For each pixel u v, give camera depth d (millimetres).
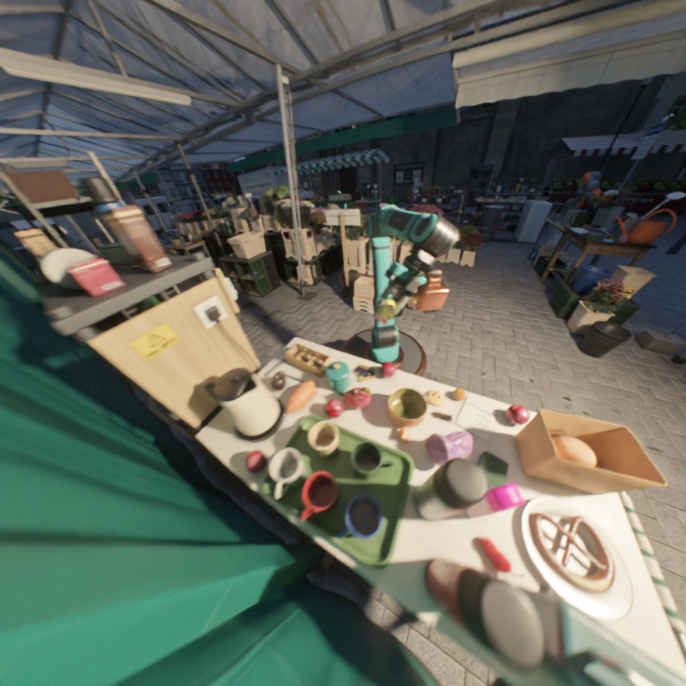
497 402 636
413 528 417
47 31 1222
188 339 558
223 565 253
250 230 3508
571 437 444
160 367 505
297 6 1162
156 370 497
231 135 3018
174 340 522
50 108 2055
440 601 276
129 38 1344
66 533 223
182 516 470
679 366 1418
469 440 502
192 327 560
